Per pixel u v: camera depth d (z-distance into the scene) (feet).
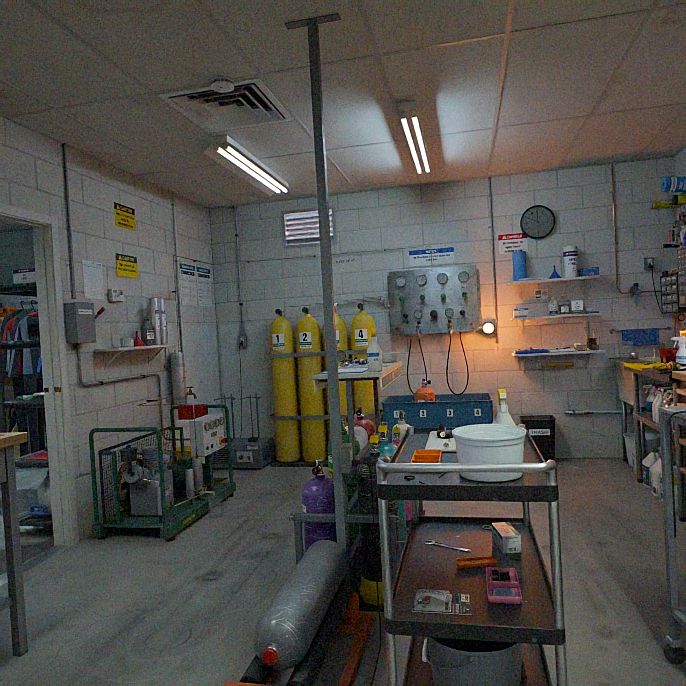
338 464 7.545
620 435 15.575
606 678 6.144
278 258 17.608
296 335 16.780
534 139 12.926
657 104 11.188
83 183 12.066
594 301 15.601
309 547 7.339
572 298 15.728
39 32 7.396
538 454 5.260
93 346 12.118
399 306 16.406
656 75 9.820
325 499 7.979
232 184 15.293
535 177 15.838
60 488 11.114
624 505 11.689
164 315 14.151
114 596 8.813
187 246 16.490
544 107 11.009
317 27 7.467
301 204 17.375
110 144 11.698
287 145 12.380
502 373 16.215
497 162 14.619
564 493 12.716
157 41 7.783
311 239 17.395
